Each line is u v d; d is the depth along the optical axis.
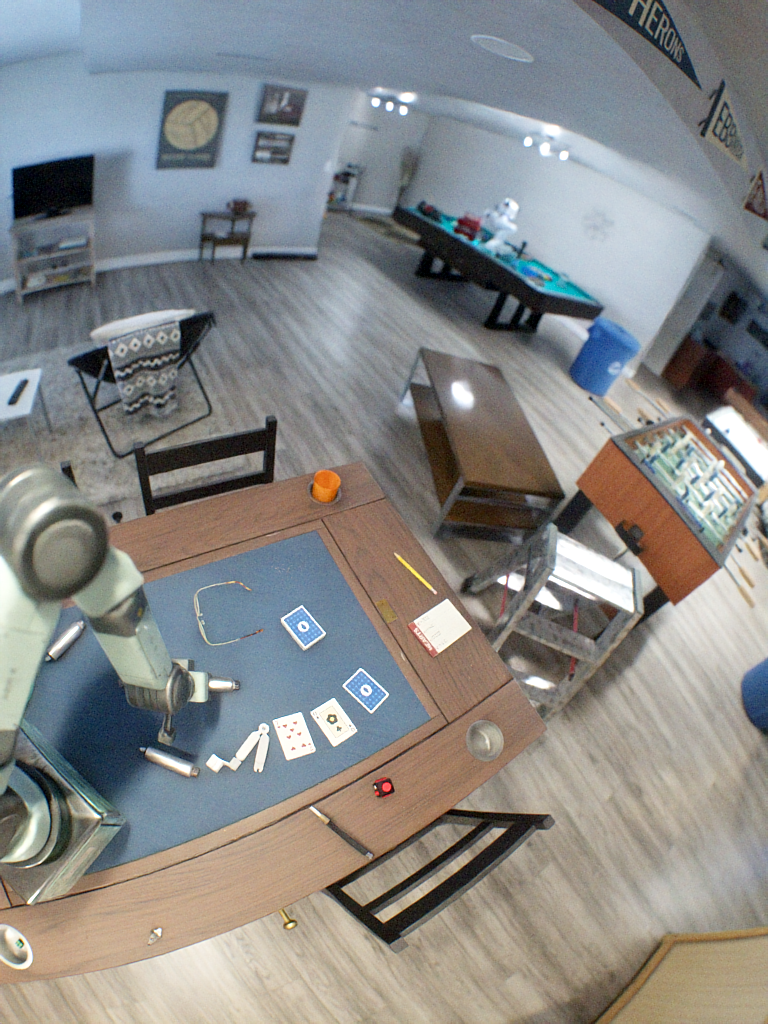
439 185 6.645
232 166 3.312
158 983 0.735
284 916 0.577
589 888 1.252
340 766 0.796
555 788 1.556
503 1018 0.827
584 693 1.903
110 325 1.603
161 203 3.248
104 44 0.947
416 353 3.588
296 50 1.333
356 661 0.958
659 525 1.599
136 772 0.671
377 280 4.586
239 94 2.699
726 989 0.475
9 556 0.267
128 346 1.592
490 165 5.621
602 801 1.540
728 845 1.396
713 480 2.192
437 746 0.870
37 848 0.334
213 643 0.893
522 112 1.530
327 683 0.907
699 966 0.709
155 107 2.421
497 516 2.293
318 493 1.220
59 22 0.782
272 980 0.860
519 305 4.429
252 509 1.150
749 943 0.614
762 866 1.279
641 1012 0.666
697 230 3.531
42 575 0.288
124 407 1.809
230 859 0.619
